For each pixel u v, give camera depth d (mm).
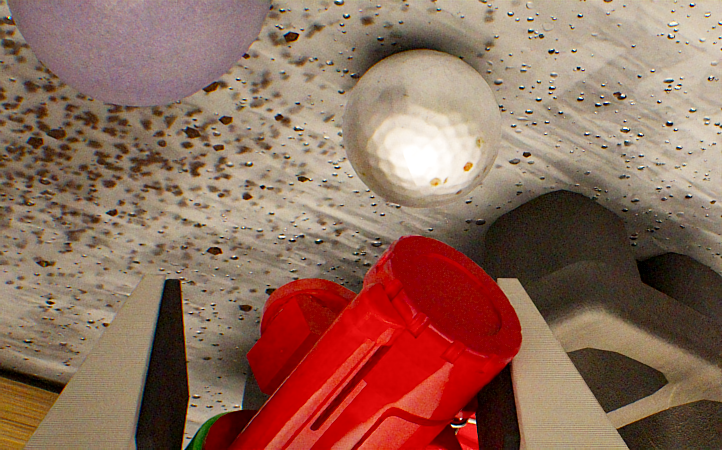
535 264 422
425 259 162
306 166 407
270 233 439
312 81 370
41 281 449
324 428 161
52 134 374
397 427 160
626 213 452
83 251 435
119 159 389
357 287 477
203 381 532
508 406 160
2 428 488
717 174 436
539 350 167
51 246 430
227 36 270
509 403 160
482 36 361
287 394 158
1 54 342
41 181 396
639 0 355
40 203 407
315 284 180
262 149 396
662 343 401
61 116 369
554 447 151
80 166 390
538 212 431
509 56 370
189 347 504
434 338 152
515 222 436
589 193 438
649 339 397
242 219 429
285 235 441
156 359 160
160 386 156
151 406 153
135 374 155
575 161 421
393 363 155
